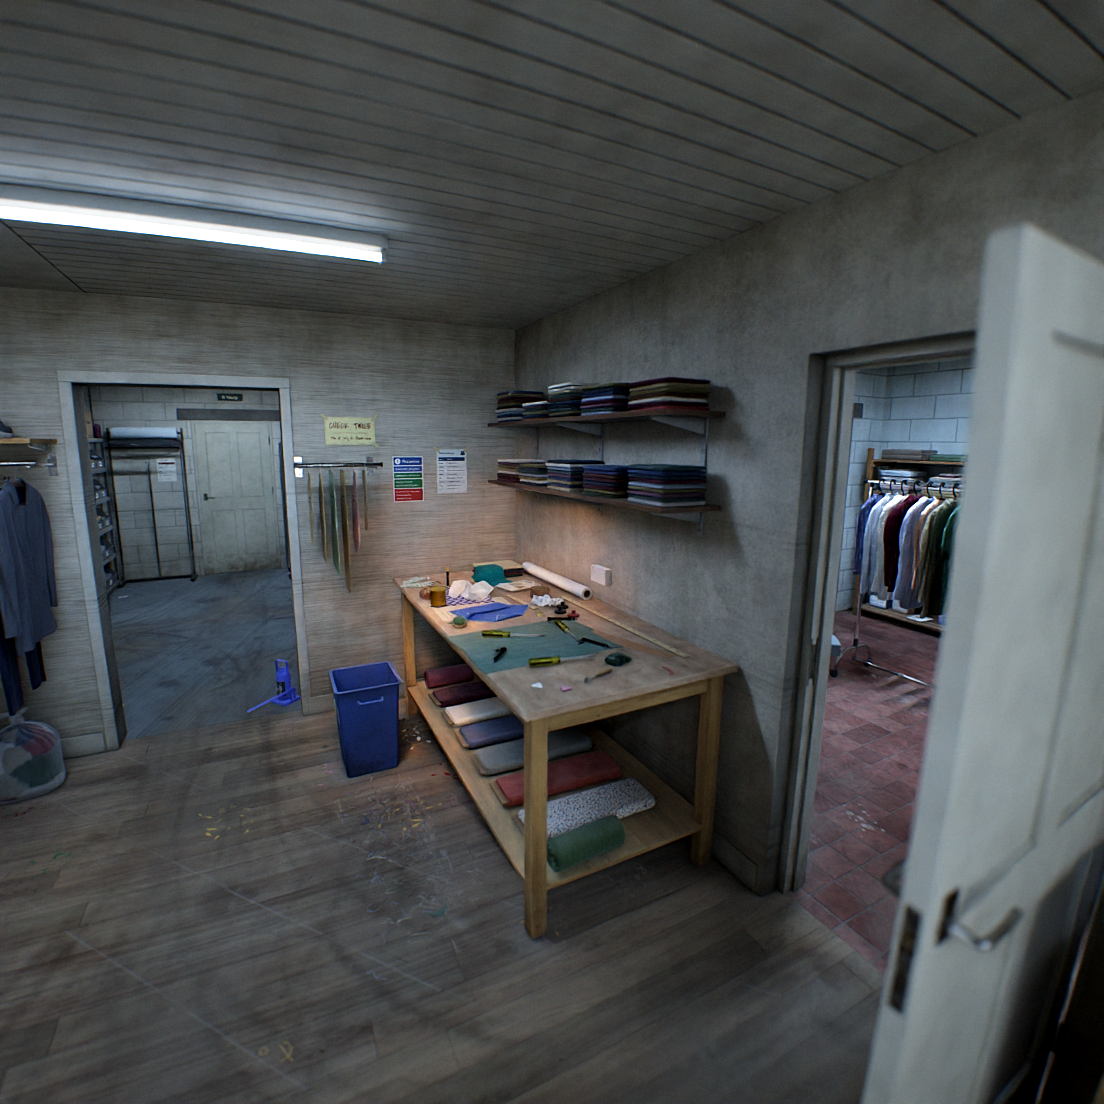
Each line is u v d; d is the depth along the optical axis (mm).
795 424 1864
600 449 2939
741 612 2145
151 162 1468
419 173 1573
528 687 1937
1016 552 723
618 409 2398
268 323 3148
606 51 1062
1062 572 852
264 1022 1623
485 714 3123
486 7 948
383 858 2333
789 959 1858
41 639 2599
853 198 1612
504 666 2118
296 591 3427
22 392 2690
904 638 5081
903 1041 812
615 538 2894
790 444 1888
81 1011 1618
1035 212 1220
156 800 2671
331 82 1154
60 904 2018
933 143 1351
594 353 2946
